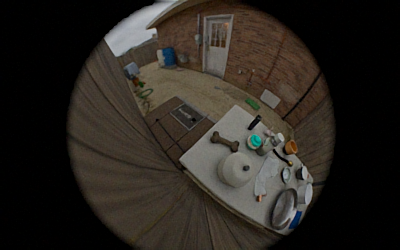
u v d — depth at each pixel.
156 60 5.092
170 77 2.429
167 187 0.225
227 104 1.638
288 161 0.296
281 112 1.493
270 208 0.196
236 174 0.208
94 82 0.093
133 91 2.103
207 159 0.352
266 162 0.325
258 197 0.232
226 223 0.232
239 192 0.269
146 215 0.066
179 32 1.611
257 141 0.319
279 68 0.913
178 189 0.288
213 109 1.541
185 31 1.498
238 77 1.868
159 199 0.134
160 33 1.932
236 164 0.223
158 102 1.666
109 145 0.104
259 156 0.352
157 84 2.183
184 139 0.883
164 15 0.832
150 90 2.001
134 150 0.215
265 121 1.437
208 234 0.103
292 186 0.226
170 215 0.108
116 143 0.136
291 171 0.279
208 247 0.055
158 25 1.510
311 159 0.457
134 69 1.733
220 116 1.451
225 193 0.271
